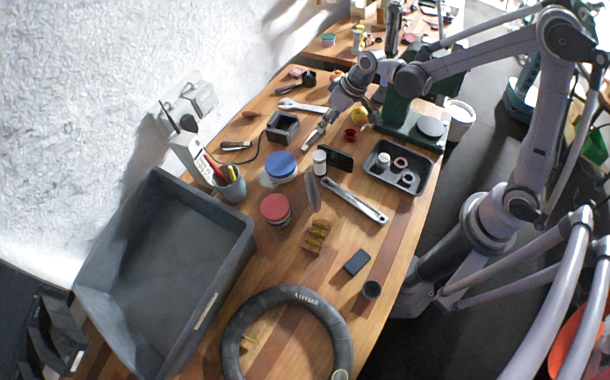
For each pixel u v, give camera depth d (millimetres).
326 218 606
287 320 483
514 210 365
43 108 270
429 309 1163
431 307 1167
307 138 741
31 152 277
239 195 619
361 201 607
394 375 992
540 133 269
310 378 411
